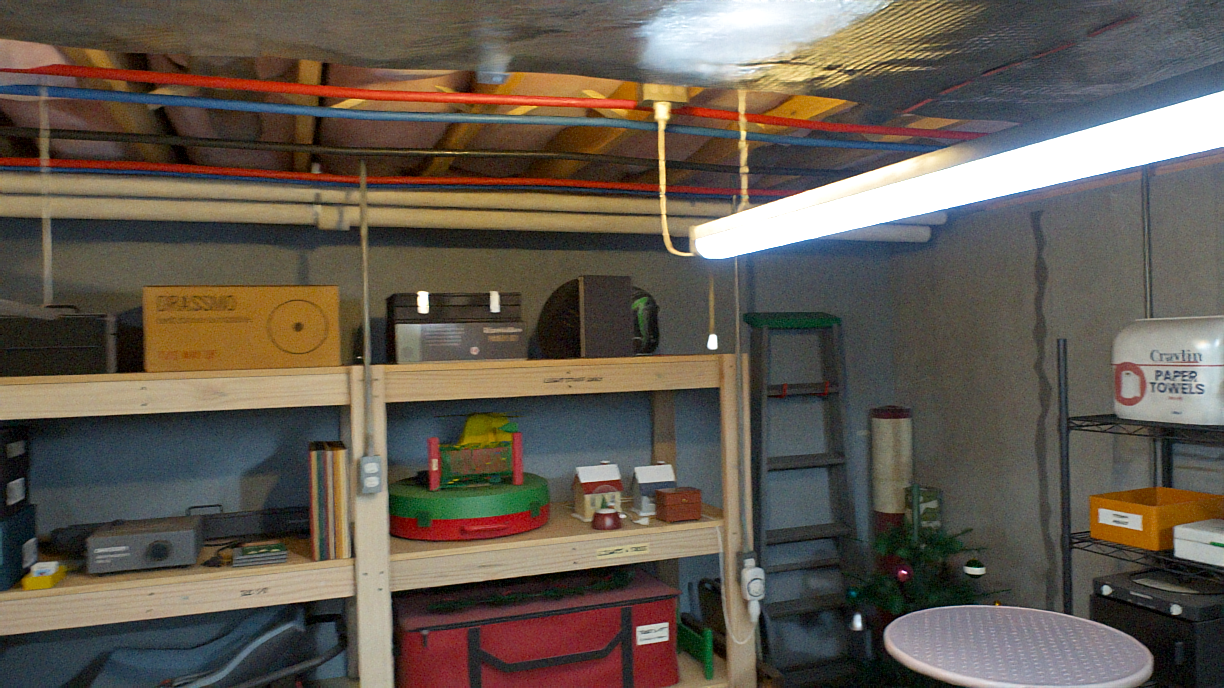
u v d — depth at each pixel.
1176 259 2.669
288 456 3.062
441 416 3.075
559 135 2.870
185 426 2.949
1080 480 3.022
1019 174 0.934
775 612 3.531
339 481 2.549
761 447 3.544
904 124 2.502
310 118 2.103
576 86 2.218
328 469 2.537
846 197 1.212
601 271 3.473
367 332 2.507
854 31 0.947
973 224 3.468
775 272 3.746
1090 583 2.992
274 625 2.787
